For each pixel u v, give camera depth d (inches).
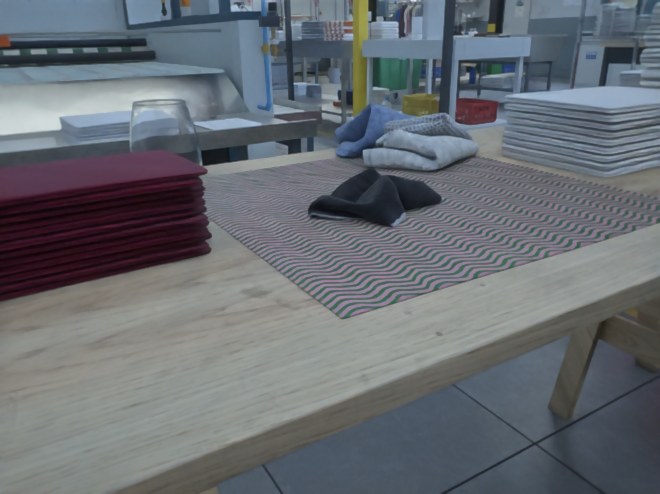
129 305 15.77
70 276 17.02
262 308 15.42
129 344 13.75
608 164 28.11
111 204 17.06
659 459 50.55
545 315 14.70
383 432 54.78
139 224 17.71
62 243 16.60
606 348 68.33
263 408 11.27
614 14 116.90
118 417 11.10
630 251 18.81
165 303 15.84
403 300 15.68
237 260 18.79
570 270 17.42
